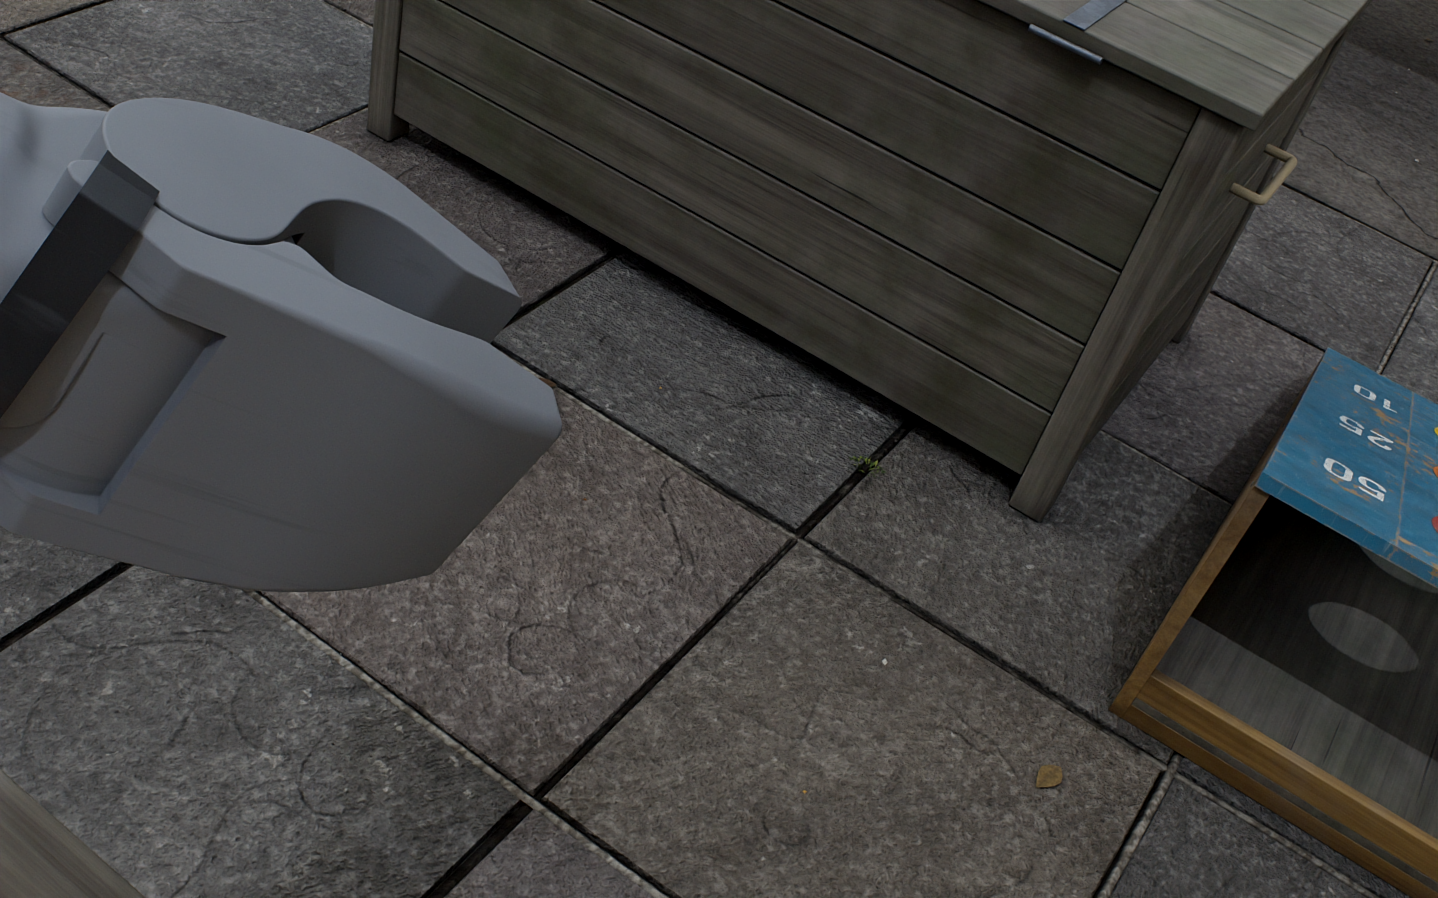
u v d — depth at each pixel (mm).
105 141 280
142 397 294
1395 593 1714
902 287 1685
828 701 1468
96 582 1399
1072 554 1706
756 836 1331
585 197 1900
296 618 1411
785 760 1402
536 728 1371
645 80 1750
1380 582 1724
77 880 384
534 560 1528
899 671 1516
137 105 296
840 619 1554
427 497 335
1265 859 1427
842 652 1520
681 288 1940
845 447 1766
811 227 1717
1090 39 1398
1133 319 1529
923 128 1567
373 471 320
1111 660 1590
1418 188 2655
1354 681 1588
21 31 2087
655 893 1270
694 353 1842
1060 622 1618
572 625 1473
